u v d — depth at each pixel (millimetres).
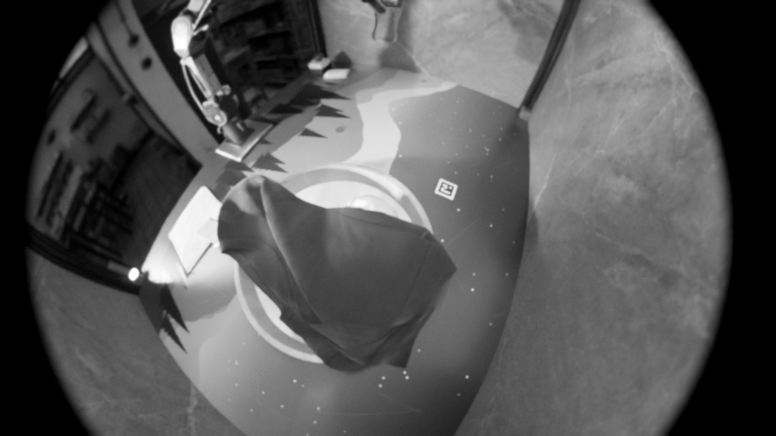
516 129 532
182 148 927
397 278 268
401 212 394
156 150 1534
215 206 442
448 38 488
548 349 181
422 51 576
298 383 291
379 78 652
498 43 420
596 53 146
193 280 368
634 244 102
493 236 392
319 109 578
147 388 143
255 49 1629
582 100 227
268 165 490
